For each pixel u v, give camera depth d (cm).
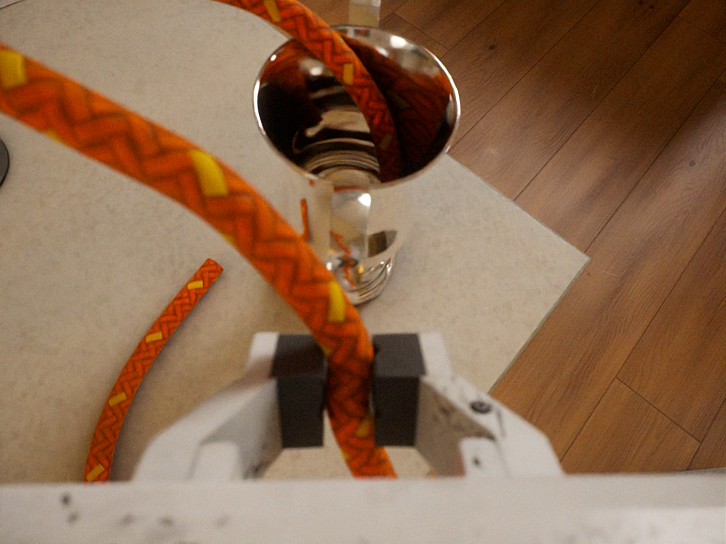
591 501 6.2
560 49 137.8
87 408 23.1
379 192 16.5
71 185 27.4
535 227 28.8
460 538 5.7
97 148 7.8
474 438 8.6
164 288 25.6
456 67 132.3
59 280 25.3
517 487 6.4
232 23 32.9
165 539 5.7
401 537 5.7
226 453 7.8
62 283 25.3
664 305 110.3
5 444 22.3
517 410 98.9
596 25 142.6
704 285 113.0
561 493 6.3
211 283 25.4
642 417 100.4
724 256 116.4
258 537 5.7
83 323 24.6
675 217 119.5
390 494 6.3
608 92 133.1
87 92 7.9
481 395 9.1
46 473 22.0
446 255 27.6
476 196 29.3
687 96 134.8
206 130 29.5
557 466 7.6
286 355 10.2
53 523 5.8
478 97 128.9
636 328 107.7
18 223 26.3
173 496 6.2
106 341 24.4
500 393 99.9
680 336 107.8
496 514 6.0
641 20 144.8
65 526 5.8
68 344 24.2
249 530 5.8
